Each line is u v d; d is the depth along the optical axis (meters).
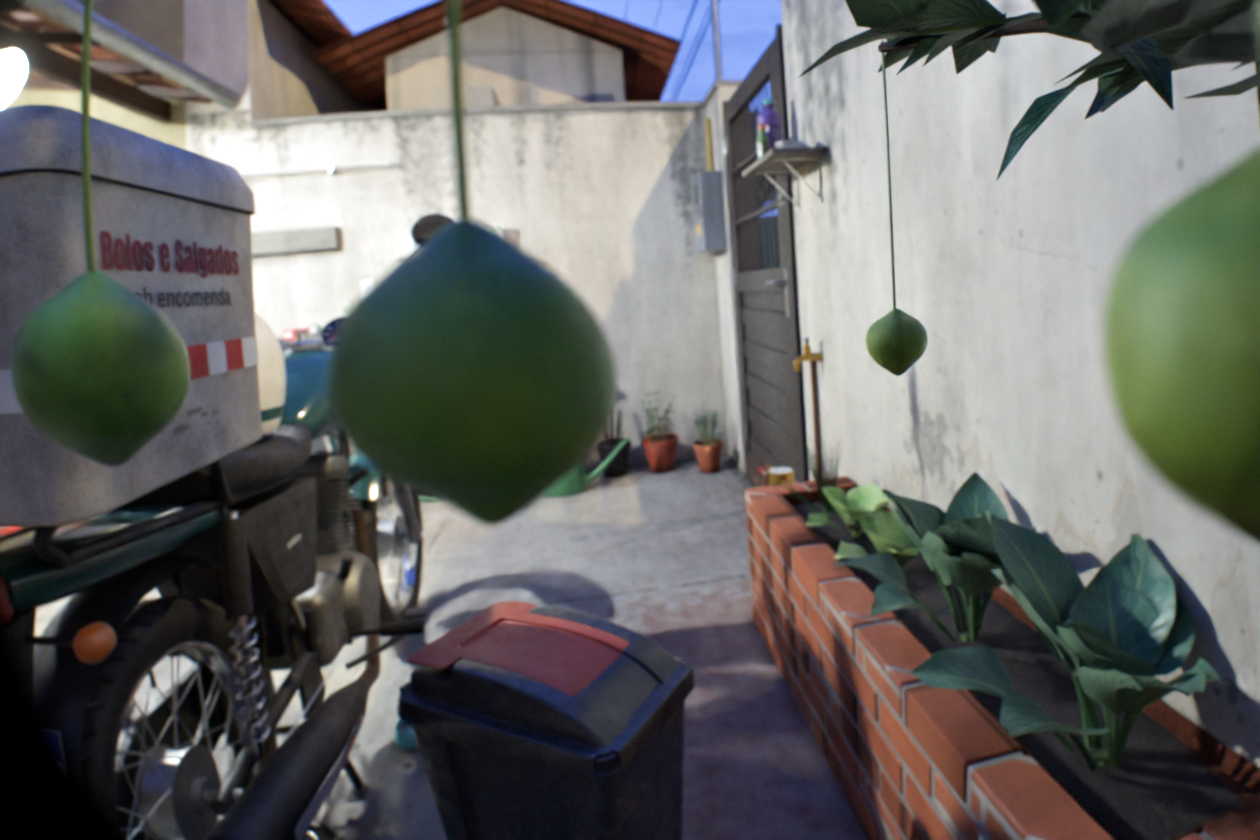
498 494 0.125
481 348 0.111
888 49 0.550
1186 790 0.772
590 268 4.010
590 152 3.977
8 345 0.529
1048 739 0.919
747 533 2.884
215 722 1.131
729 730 1.591
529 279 0.122
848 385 2.108
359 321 0.116
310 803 0.880
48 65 2.480
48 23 2.396
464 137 0.132
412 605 2.237
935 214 1.505
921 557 1.600
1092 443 1.063
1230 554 0.806
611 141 3.997
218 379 0.833
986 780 0.805
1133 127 0.924
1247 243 0.076
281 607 1.368
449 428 0.110
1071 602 0.932
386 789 1.402
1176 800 0.759
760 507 1.927
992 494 1.284
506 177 3.896
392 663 1.957
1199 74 0.802
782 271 2.733
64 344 0.161
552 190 3.947
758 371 3.337
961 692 1.000
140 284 0.673
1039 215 1.154
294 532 1.243
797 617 1.609
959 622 1.226
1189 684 0.669
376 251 3.781
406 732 1.524
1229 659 0.804
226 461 1.018
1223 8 0.284
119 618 0.789
